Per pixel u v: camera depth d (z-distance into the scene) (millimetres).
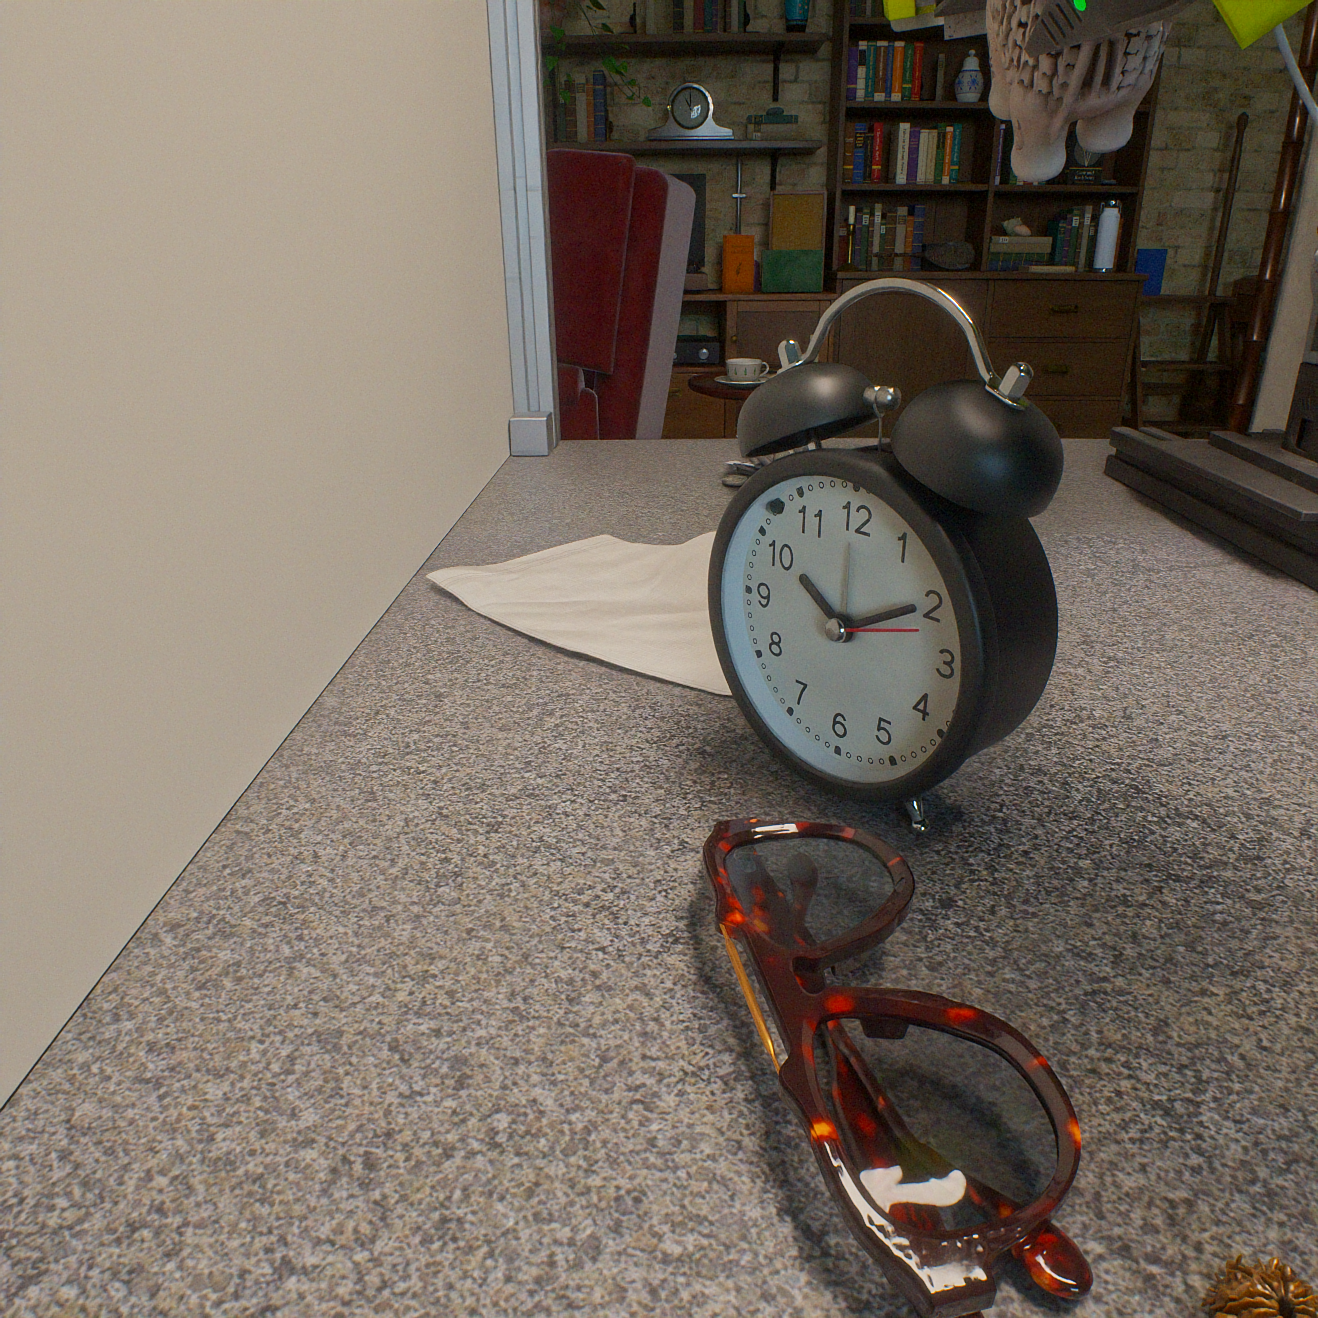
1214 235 3816
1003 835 313
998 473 245
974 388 256
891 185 3525
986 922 273
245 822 324
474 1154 204
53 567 235
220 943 267
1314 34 1532
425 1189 196
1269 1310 151
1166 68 3569
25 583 224
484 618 501
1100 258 3541
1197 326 3965
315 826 322
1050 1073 194
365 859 304
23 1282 175
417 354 572
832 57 3540
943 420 250
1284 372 1645
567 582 545
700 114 3503
